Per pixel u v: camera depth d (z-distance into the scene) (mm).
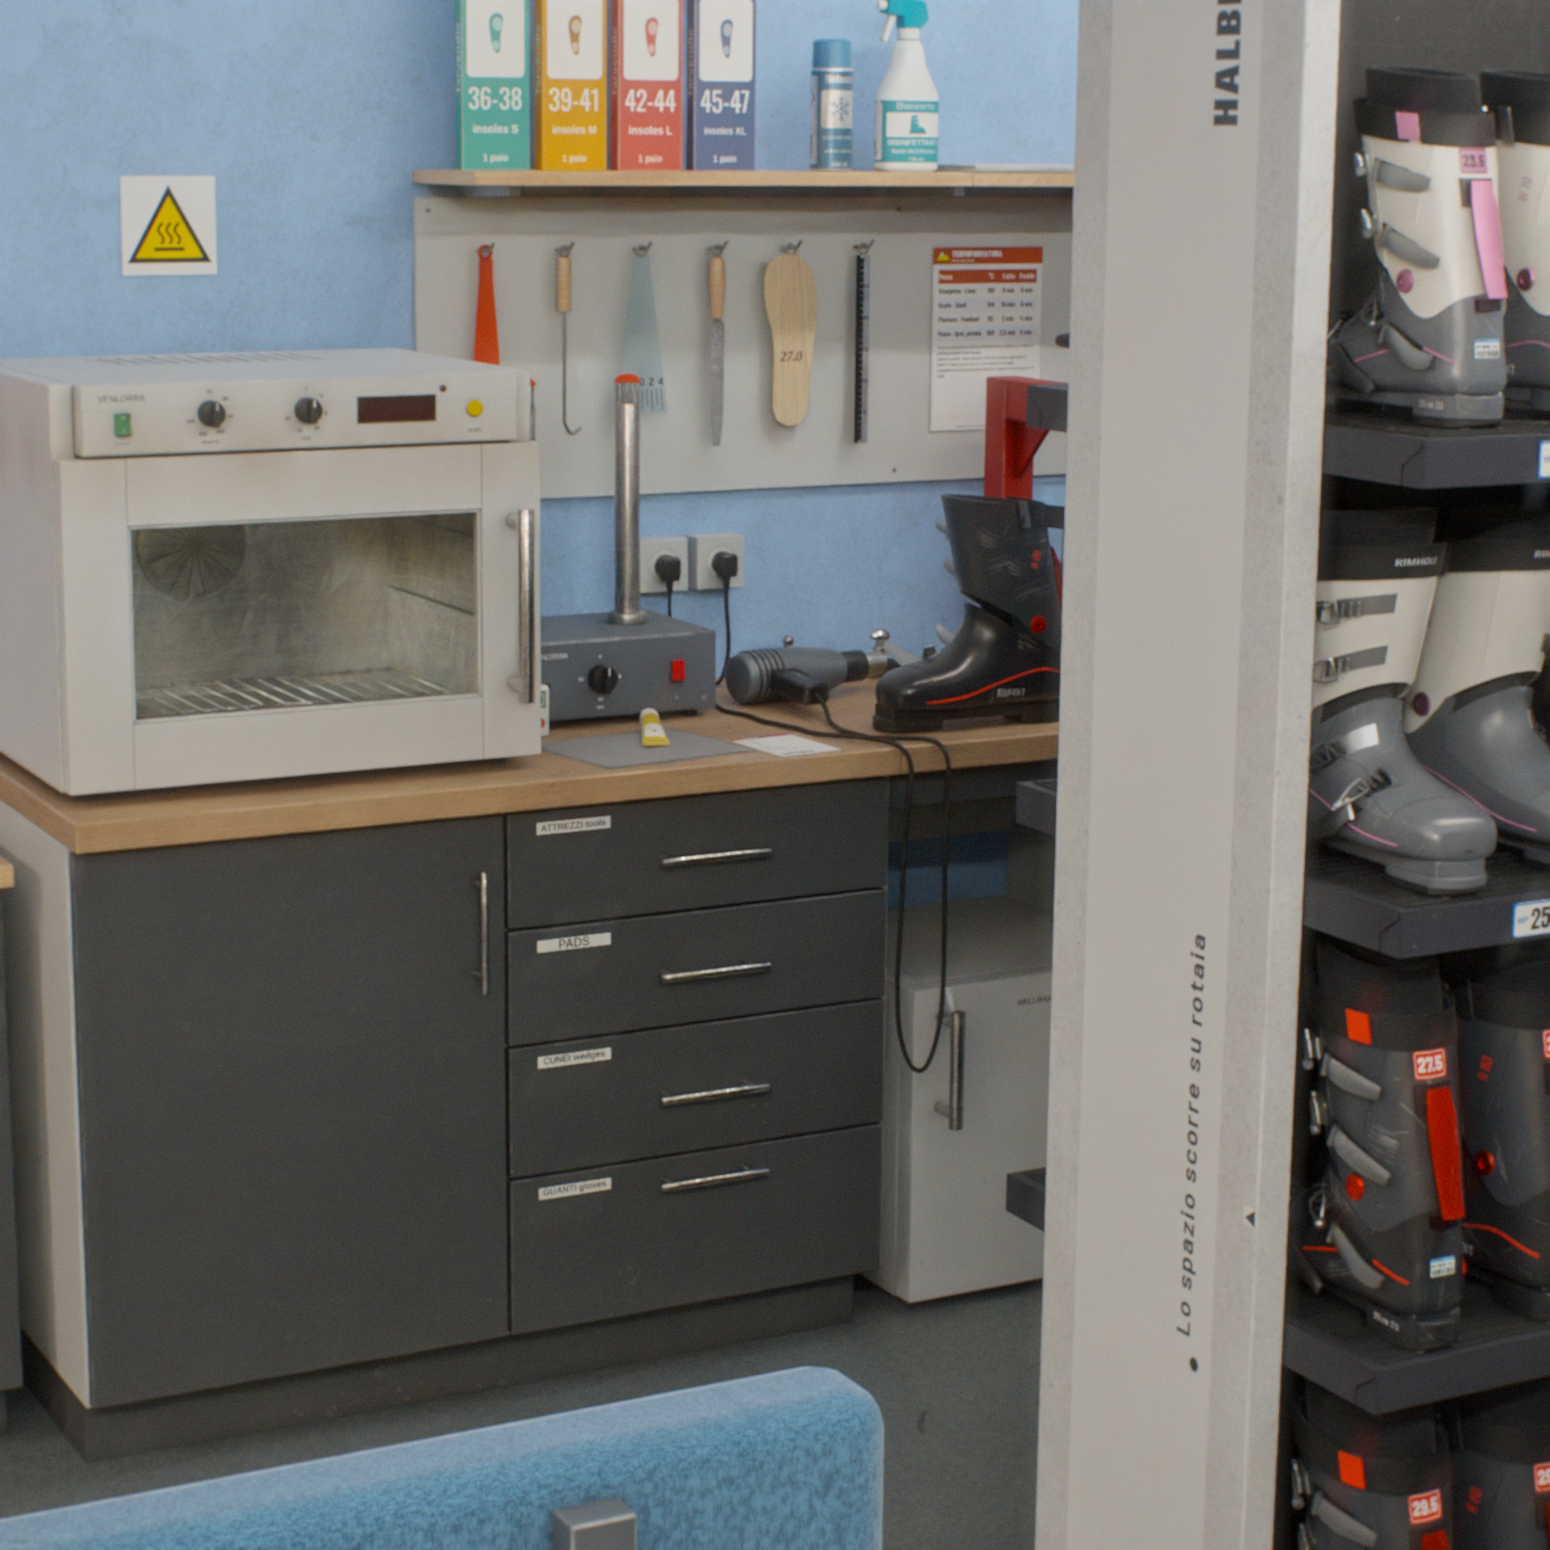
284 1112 4215
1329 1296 3235
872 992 4618
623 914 4401
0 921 4129
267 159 4605
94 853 4027
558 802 4289
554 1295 4459
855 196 5055
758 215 4979
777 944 4527
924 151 4943
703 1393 1371
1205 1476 3245
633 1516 1296
